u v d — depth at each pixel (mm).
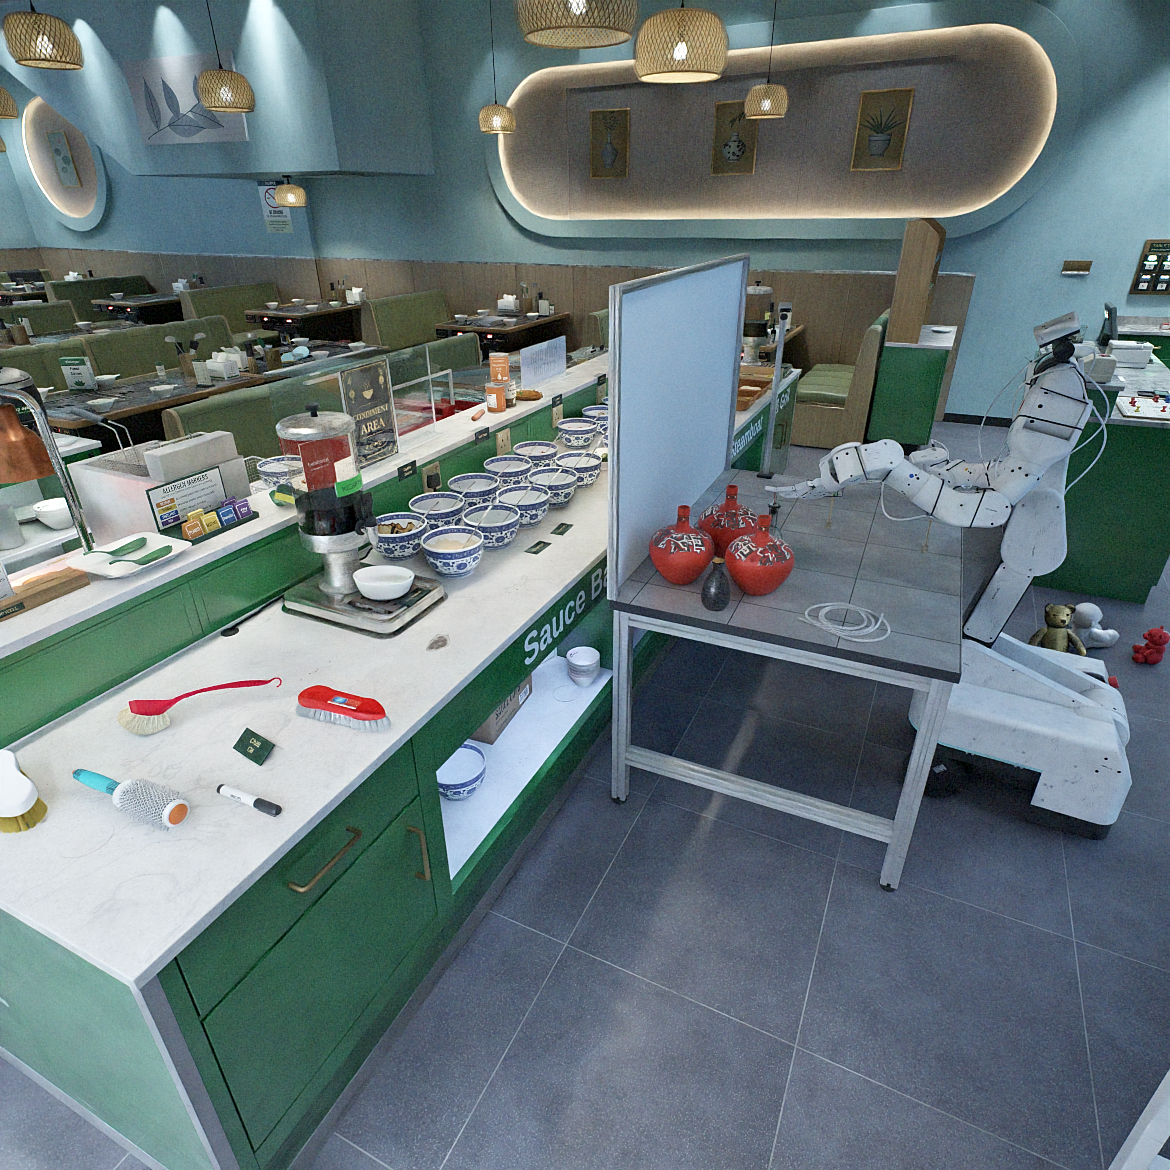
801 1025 1742
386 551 2077
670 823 2305
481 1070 1658
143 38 6764
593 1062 1671
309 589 1876
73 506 1796
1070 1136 1540
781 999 1798
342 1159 1511
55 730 1451
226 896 1101
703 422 2576
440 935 1808
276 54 6247
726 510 2184
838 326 6479
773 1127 1554
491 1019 1760
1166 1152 1516
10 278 10354
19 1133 1566
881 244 6094
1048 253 5646
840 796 2405
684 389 2298
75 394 4355
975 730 2206
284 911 1242
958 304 6020
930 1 5338
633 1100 1601
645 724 2744
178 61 6668
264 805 1239
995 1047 1697
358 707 1438
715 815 2334
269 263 8869
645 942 1937
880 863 2162
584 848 2219
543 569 2068
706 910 2022
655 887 2091
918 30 5380
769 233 6361
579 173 6914
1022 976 1849
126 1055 1192
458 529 2094
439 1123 1566
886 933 1957
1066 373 1820
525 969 1873
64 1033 1315
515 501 2412
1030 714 2174
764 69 5924
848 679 2991
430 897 1681
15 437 1763
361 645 1718
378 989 1559
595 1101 1600
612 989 1823
